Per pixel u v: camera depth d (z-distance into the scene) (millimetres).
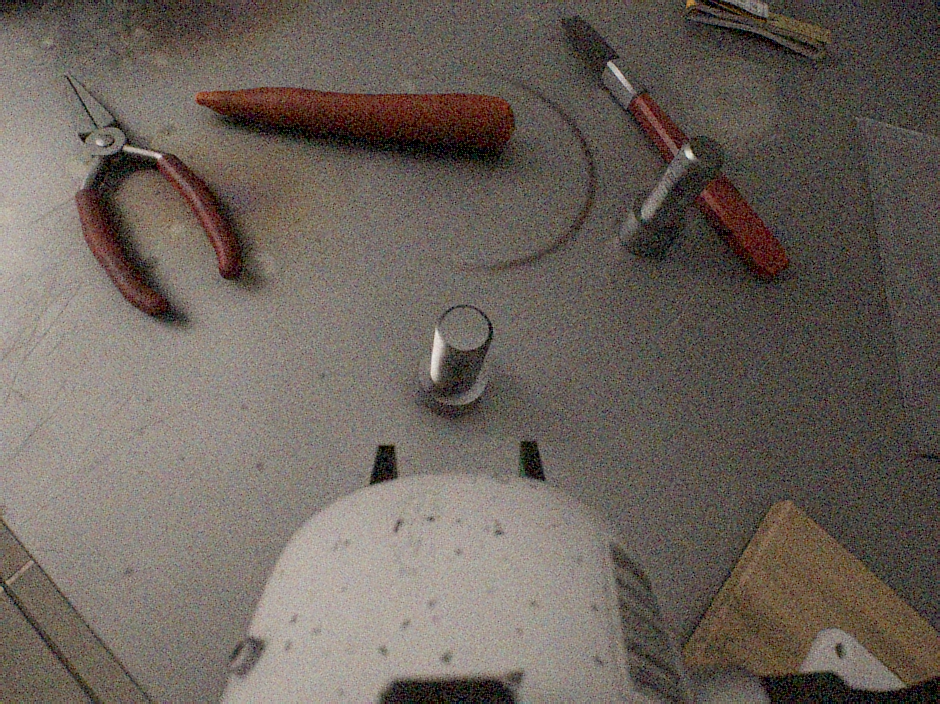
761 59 347
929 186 315
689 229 278
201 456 201
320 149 268
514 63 313
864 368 257
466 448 215
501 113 258
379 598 68
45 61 269
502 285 249
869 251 289
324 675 60
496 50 316
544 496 89
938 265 289
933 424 245
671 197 230
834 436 239
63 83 264
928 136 333
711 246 275
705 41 347
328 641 64
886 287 279
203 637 177
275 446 206
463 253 253
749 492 223
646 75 324
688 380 241
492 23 325
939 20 401
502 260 255
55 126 253
